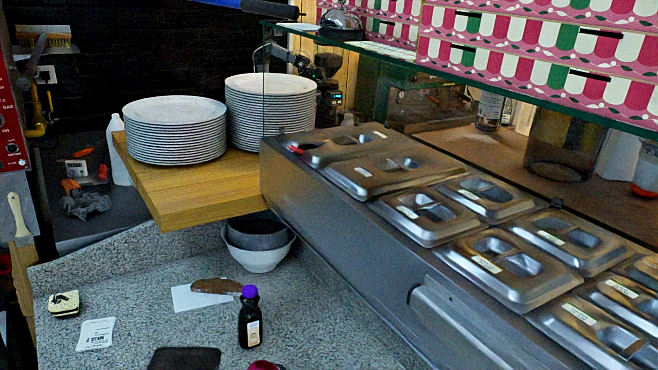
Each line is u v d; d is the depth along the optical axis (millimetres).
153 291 1425
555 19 467
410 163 1031
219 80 2528
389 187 896
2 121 1197
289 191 1054
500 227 796
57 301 1285
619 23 417
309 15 2668
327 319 1363
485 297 624
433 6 597
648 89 405
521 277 640
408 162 1035
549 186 976
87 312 1322
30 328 1495
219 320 1329
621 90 424
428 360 765
